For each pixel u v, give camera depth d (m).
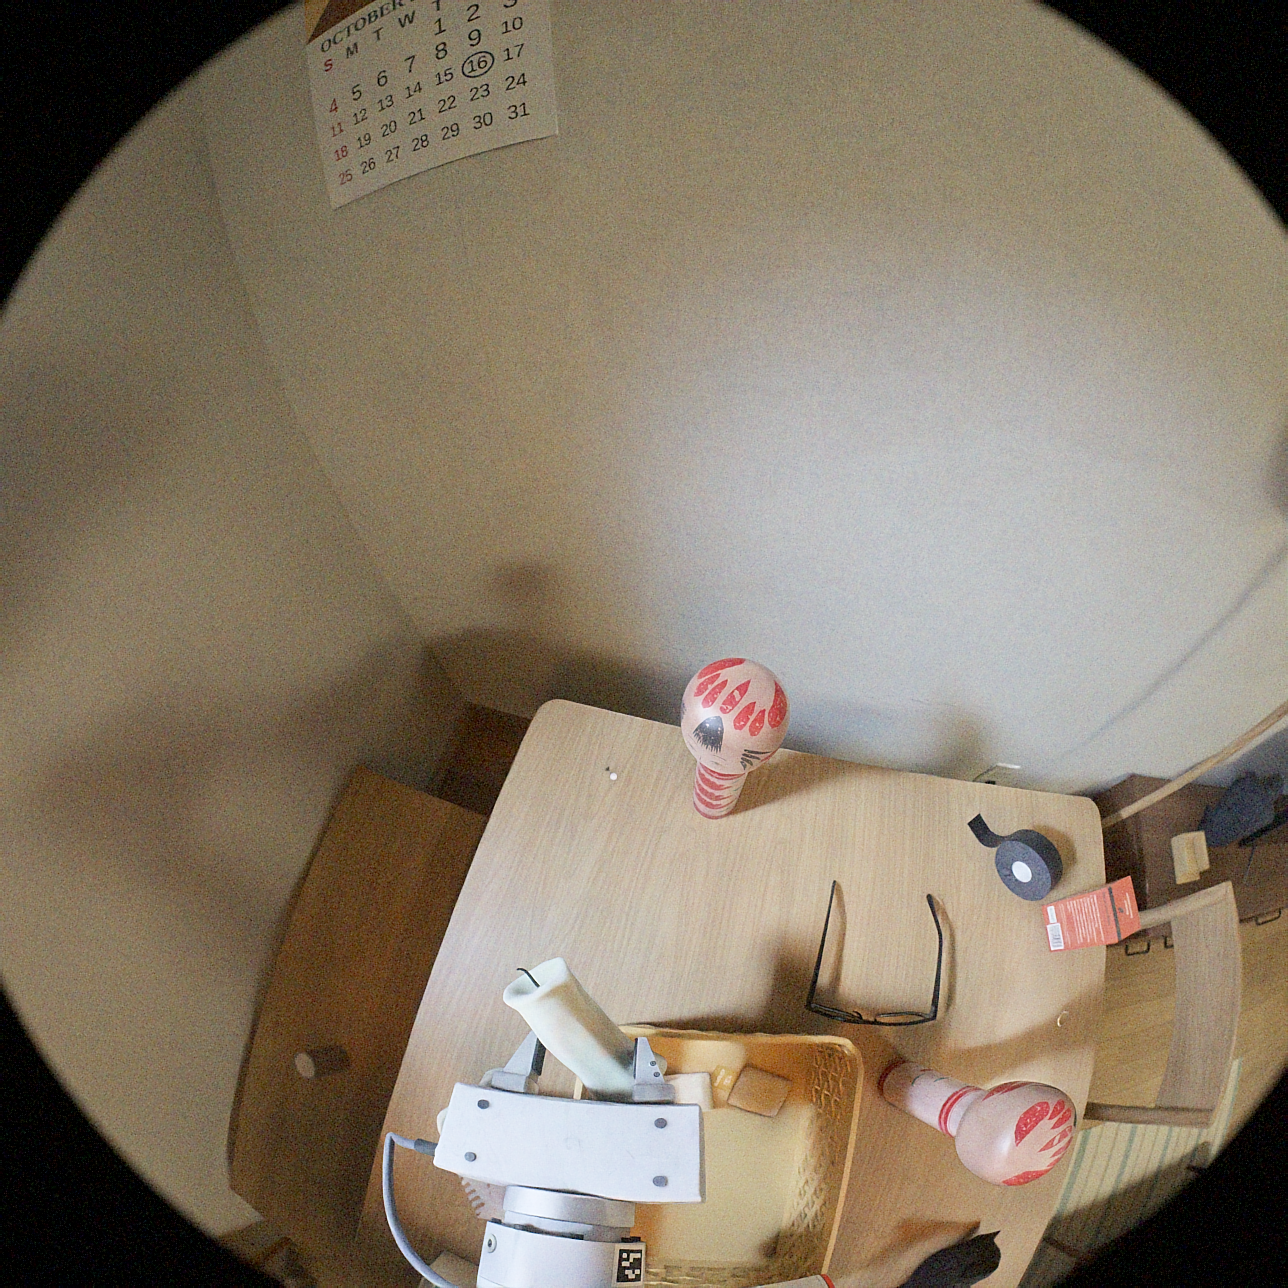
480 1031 0.335
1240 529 0.266
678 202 0.273
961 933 0.377
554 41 0.142
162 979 0.312
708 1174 0.243
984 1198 0.165
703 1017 0.352
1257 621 0.324
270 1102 0.354
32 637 0.181
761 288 0.325
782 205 0.257
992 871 0.413
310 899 0.631
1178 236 0.110
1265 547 0.252
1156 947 0.724
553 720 0.551
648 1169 0.125
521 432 0.517
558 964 0.227
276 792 0.640
